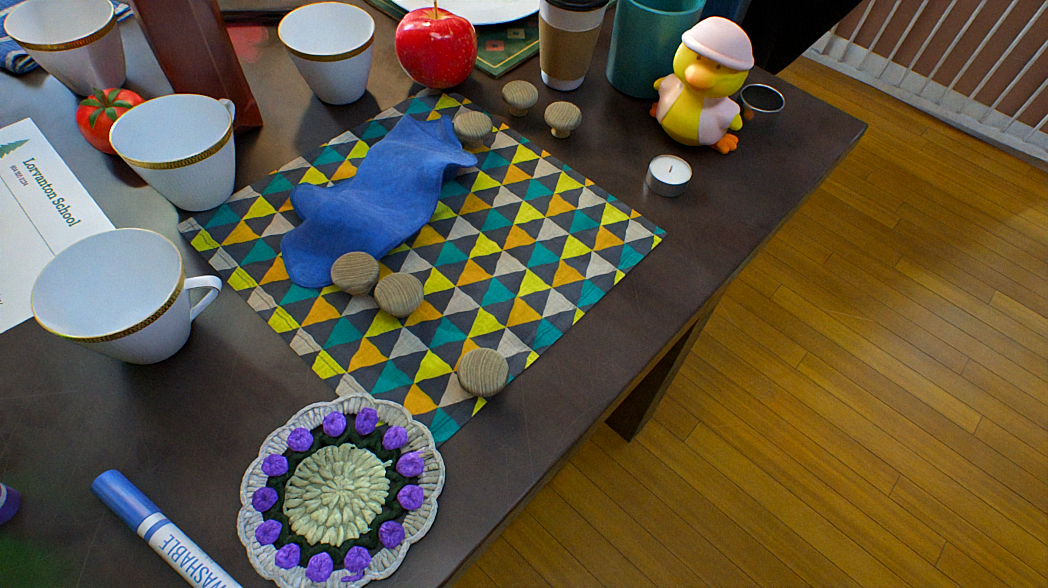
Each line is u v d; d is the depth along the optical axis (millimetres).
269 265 465
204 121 490
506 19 648
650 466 1171
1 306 429
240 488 365
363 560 343
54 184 499
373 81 607
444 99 596
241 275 458
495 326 448
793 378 1307
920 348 1376
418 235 493
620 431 1188
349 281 430
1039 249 1586
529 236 501
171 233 478
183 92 506
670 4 606
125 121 458
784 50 918
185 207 480
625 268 488
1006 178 1743
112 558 342
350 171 530
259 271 461
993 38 1686
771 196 550
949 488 1187
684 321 463
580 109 604
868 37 1902
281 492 365
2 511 343
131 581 336
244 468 376
